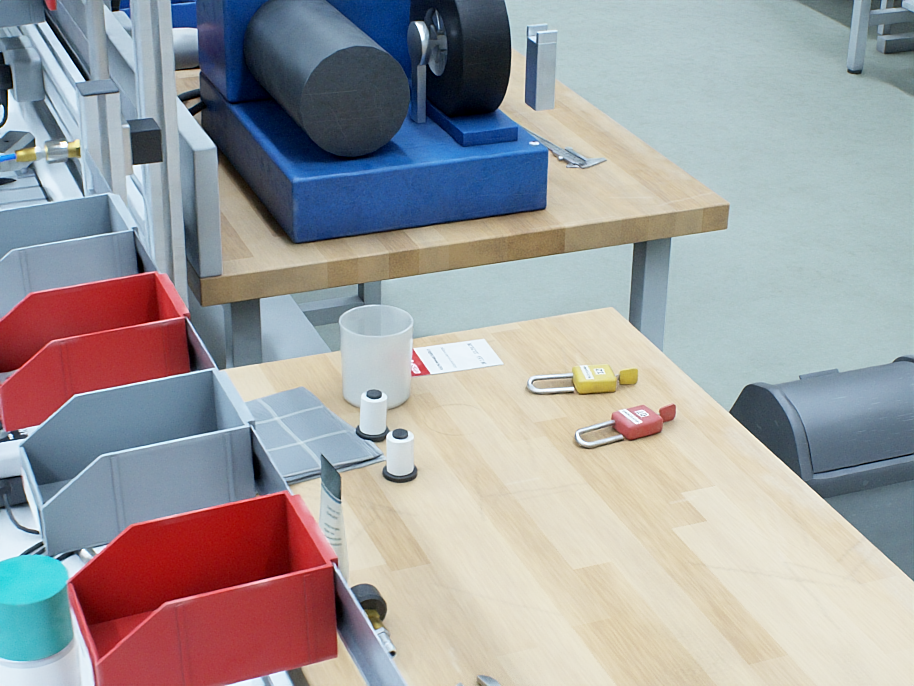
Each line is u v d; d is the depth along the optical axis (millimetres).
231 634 1164
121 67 2475
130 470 1314
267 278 2240
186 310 1514
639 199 2462
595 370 2067
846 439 2811
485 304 4265
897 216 4799
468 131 2375
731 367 3988
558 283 4379
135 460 1312
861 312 4255
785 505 1843
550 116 2766
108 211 1756
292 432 1953
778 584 1714
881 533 2894
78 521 1316
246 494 1361
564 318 2235
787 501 1851
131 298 1585
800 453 2777
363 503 1835
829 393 2843
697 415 2014
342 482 1872
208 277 2210
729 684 1573
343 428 1961
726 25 6391
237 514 1244
